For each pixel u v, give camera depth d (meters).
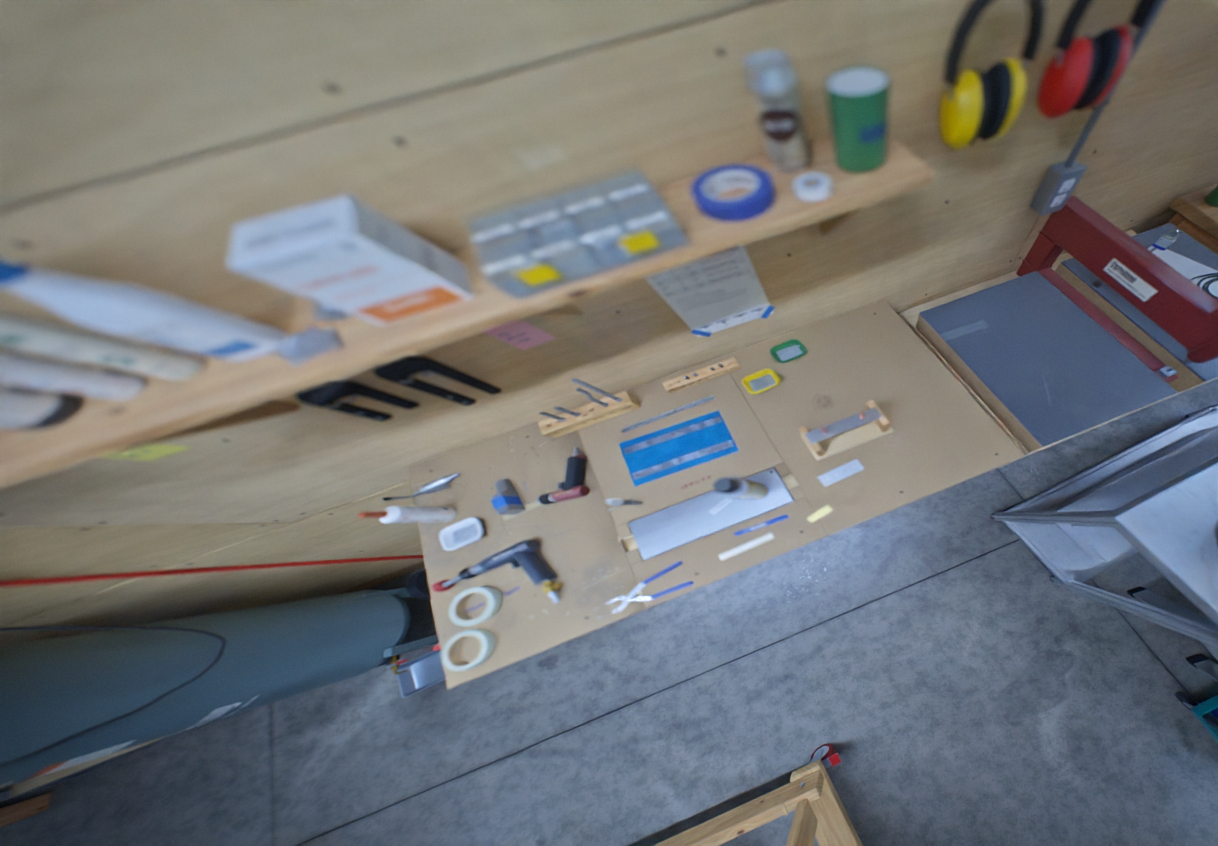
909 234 0.813
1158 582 1.498
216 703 1.001
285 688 1.126
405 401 0.675
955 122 0.534
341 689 1.527
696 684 1.460
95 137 0.313
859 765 1.337
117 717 0.820
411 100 0.360
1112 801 1.262
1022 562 1.555
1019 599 1.504
